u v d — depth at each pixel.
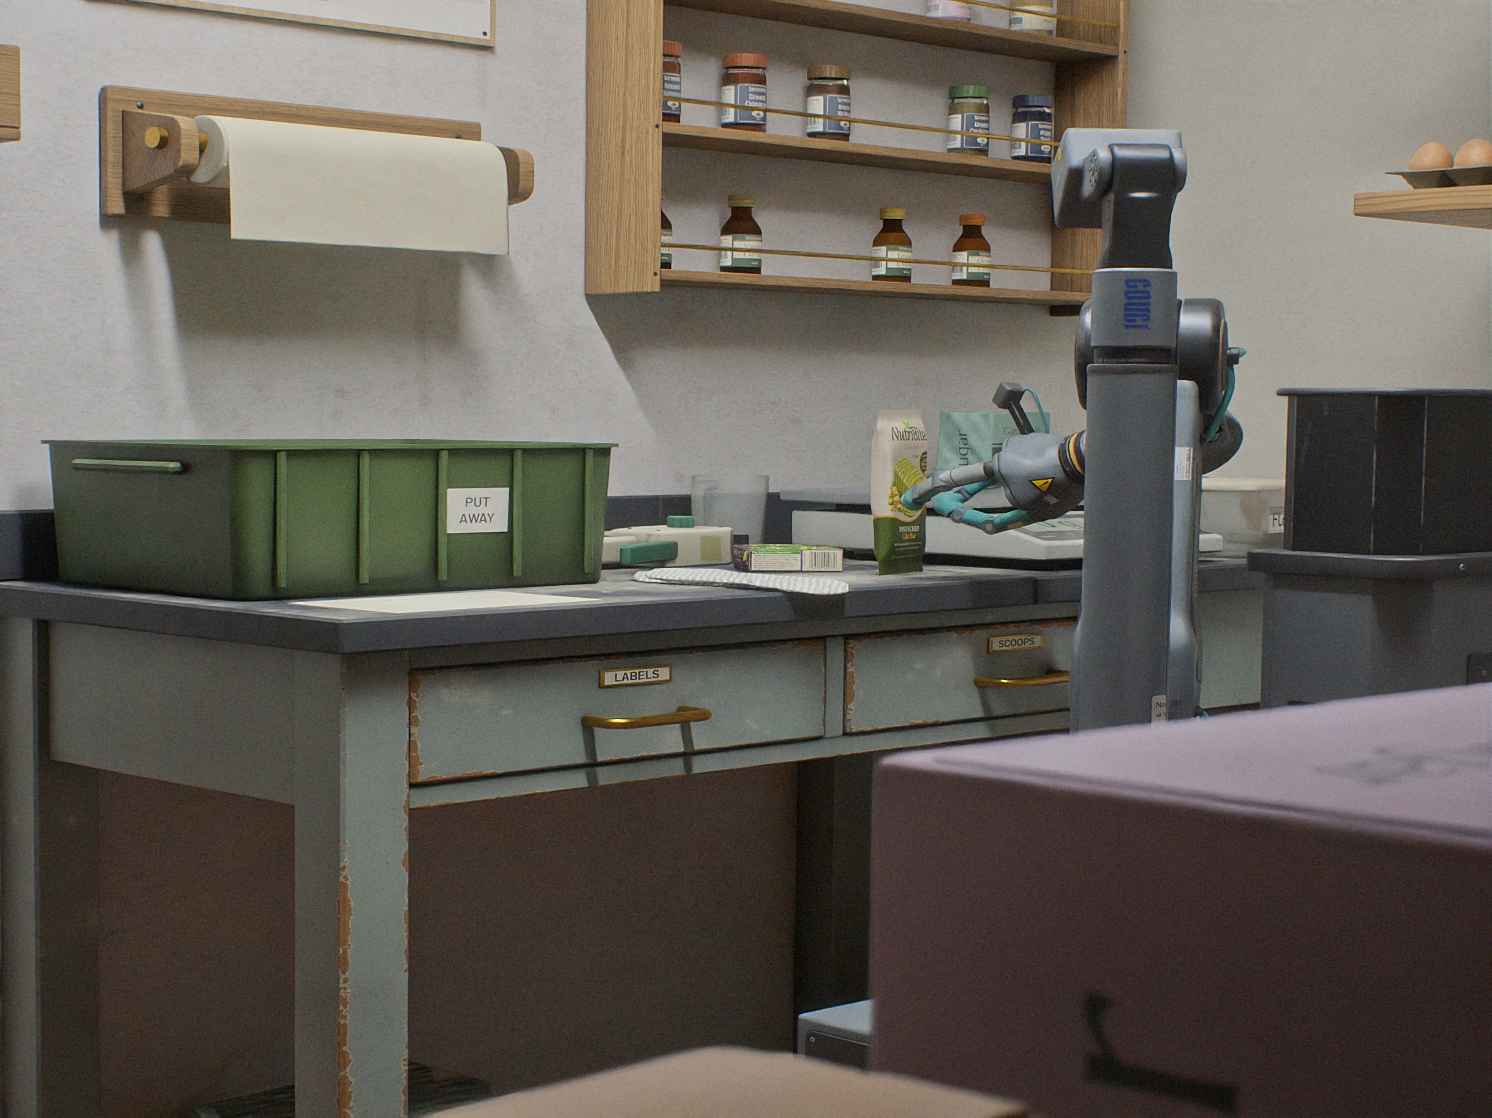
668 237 2.620
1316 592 1.524
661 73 2.546
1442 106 2.877
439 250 2.349
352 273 2.431
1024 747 0.206
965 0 2.851
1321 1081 0.174
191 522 2.019
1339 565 1.509
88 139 2.233
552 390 2.607
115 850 2.300
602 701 2.036
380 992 1.907
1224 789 0.184
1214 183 3.091
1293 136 3.012
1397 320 2.930
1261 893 0.177
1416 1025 0.169
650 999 2.758
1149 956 0.184
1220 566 2.548
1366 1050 0.171
